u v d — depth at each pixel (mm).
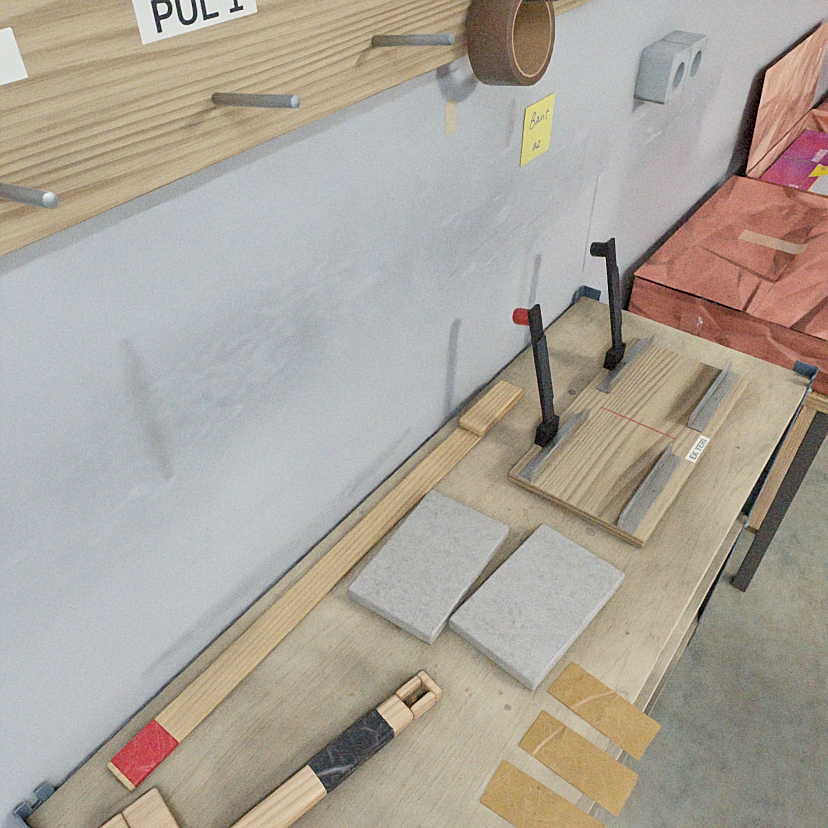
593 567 877
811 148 2127
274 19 536
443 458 1036
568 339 1258
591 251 1075
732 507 972
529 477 987
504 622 822
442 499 960
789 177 1981
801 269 1508
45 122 434
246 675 796
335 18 583
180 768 725
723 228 1635
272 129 577
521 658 789
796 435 1942
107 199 487
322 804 699
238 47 521
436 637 826
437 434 1082
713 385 1100
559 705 770
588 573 871
